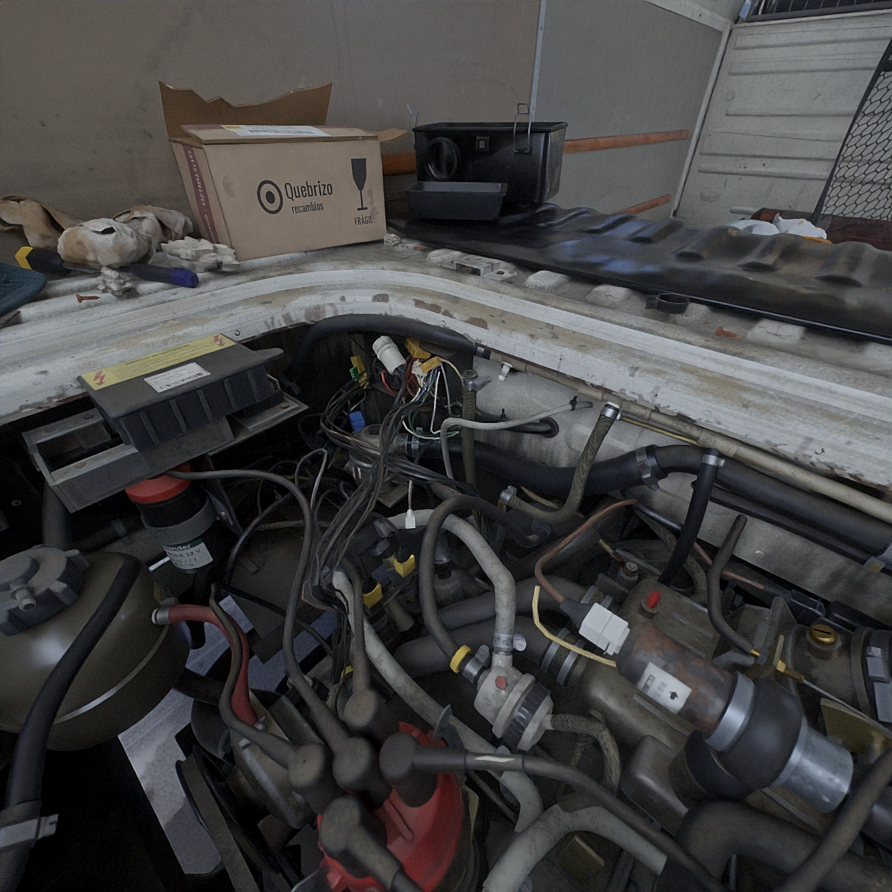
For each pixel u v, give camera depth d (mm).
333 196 560
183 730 607
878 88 1586
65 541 394
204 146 455
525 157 704
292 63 633
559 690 445
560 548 360
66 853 420
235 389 388
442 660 398
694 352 356
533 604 300
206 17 542
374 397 725
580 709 342
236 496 672
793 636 326
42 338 368
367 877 216
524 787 311
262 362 394
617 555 528
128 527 585
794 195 1857
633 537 759
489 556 360
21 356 362
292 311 494
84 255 448
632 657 241
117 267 463
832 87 1654
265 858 323
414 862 222
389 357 509
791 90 1724
